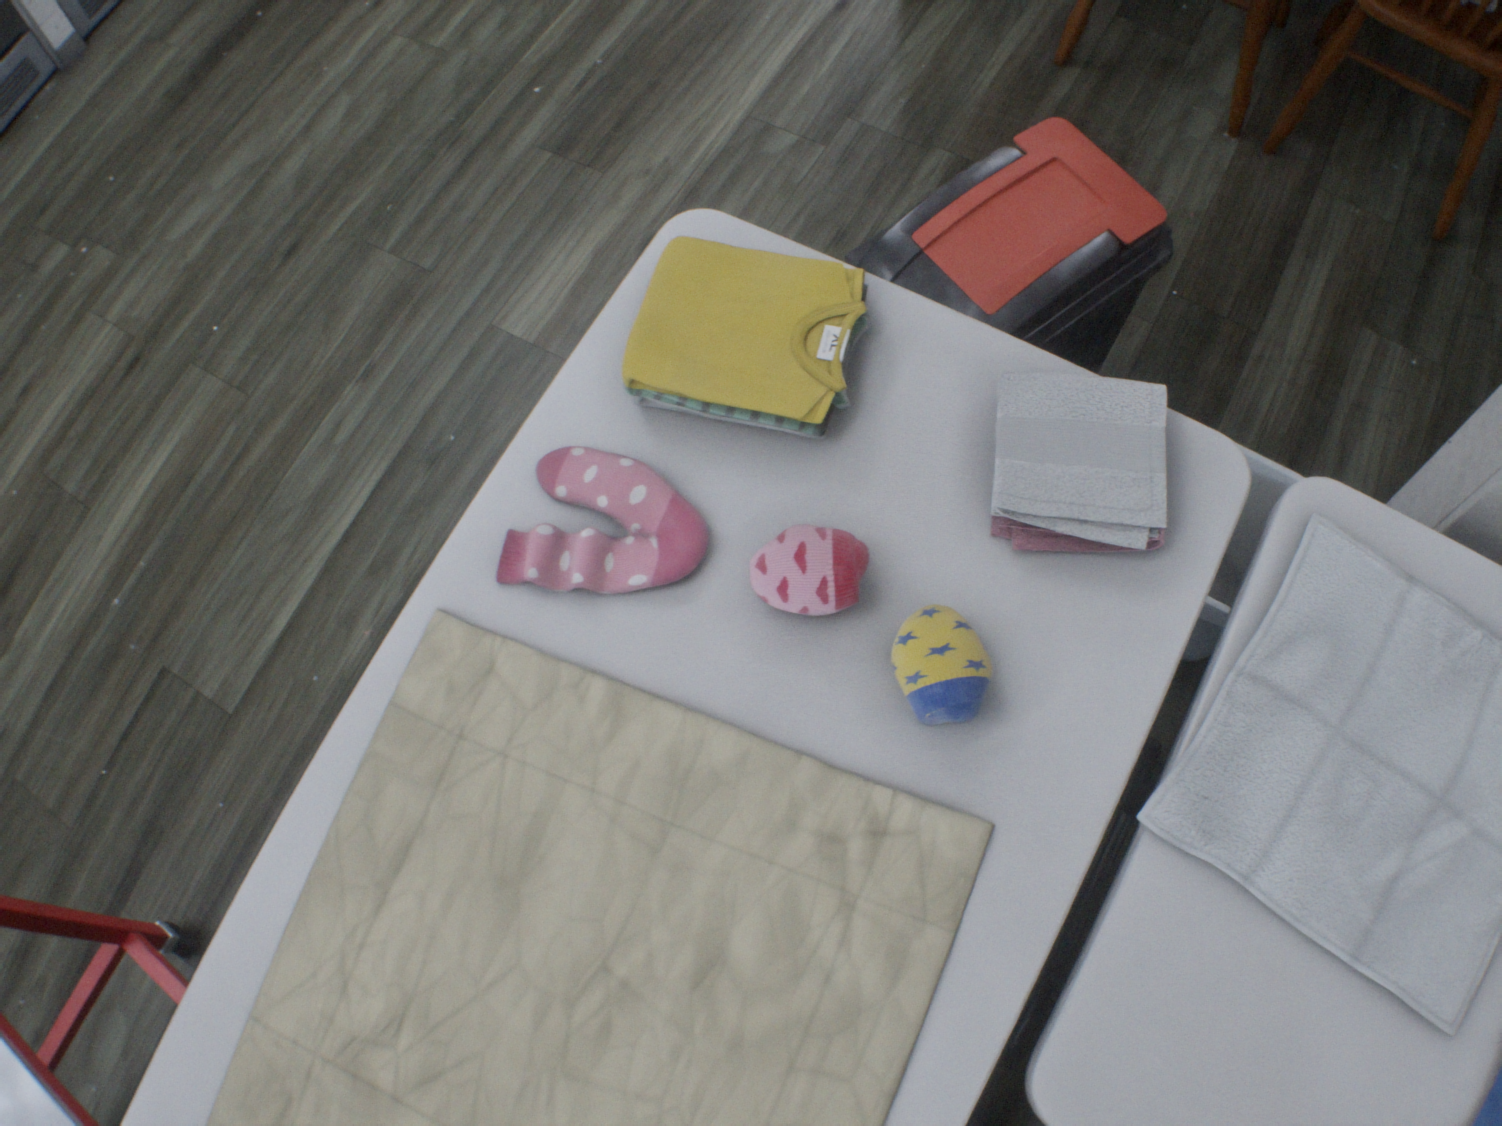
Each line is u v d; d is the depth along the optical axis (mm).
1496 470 1021
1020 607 955
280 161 2173
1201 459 1004
